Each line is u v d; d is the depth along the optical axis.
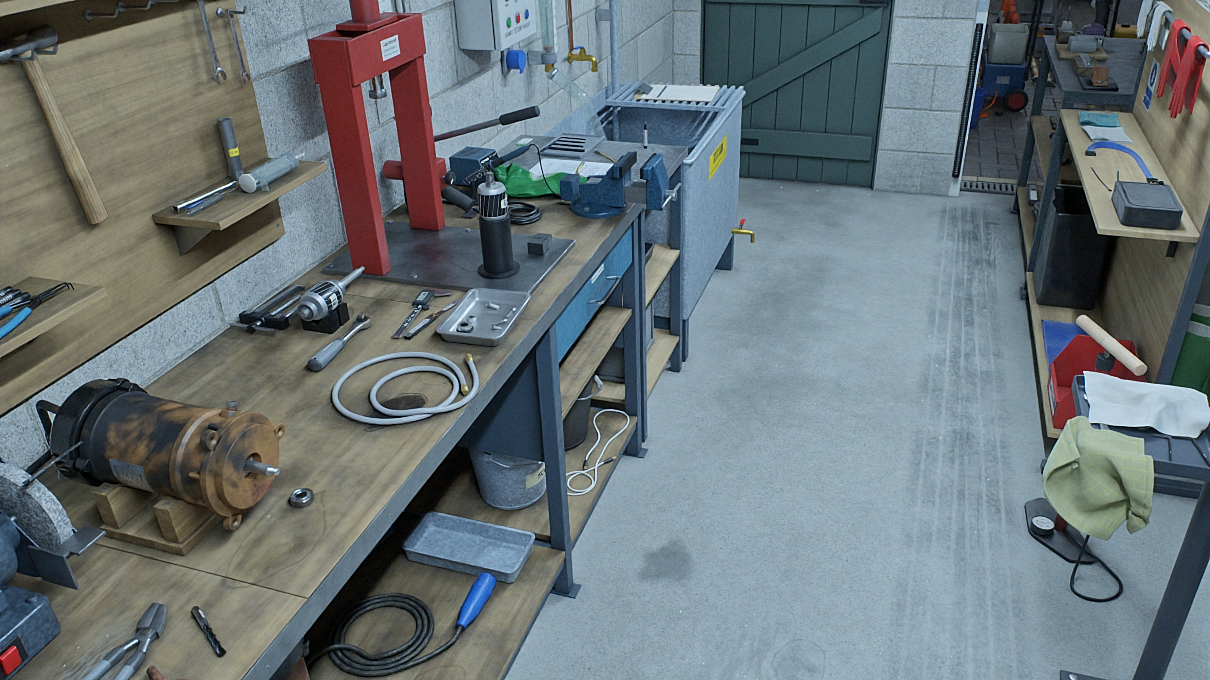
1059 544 2.508
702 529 2.628
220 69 1.720
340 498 1.398
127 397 1.330
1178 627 1.817
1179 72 2.415
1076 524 1.667
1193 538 1.722
